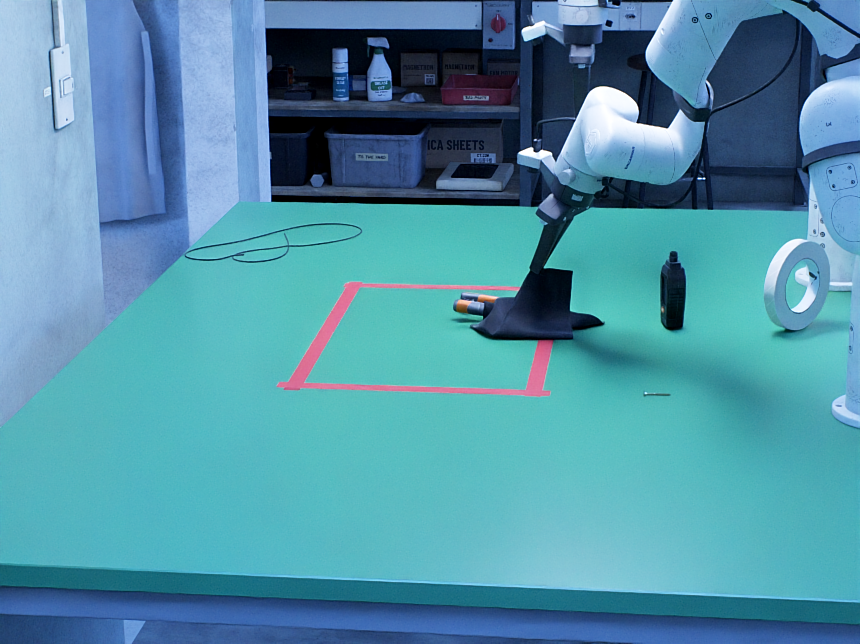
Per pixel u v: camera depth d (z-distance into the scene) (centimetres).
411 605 176.5
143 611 180.3
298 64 716.6
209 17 385.7
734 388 230.6
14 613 182.2
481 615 175.8
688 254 298.3
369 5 632.6
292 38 714.0
